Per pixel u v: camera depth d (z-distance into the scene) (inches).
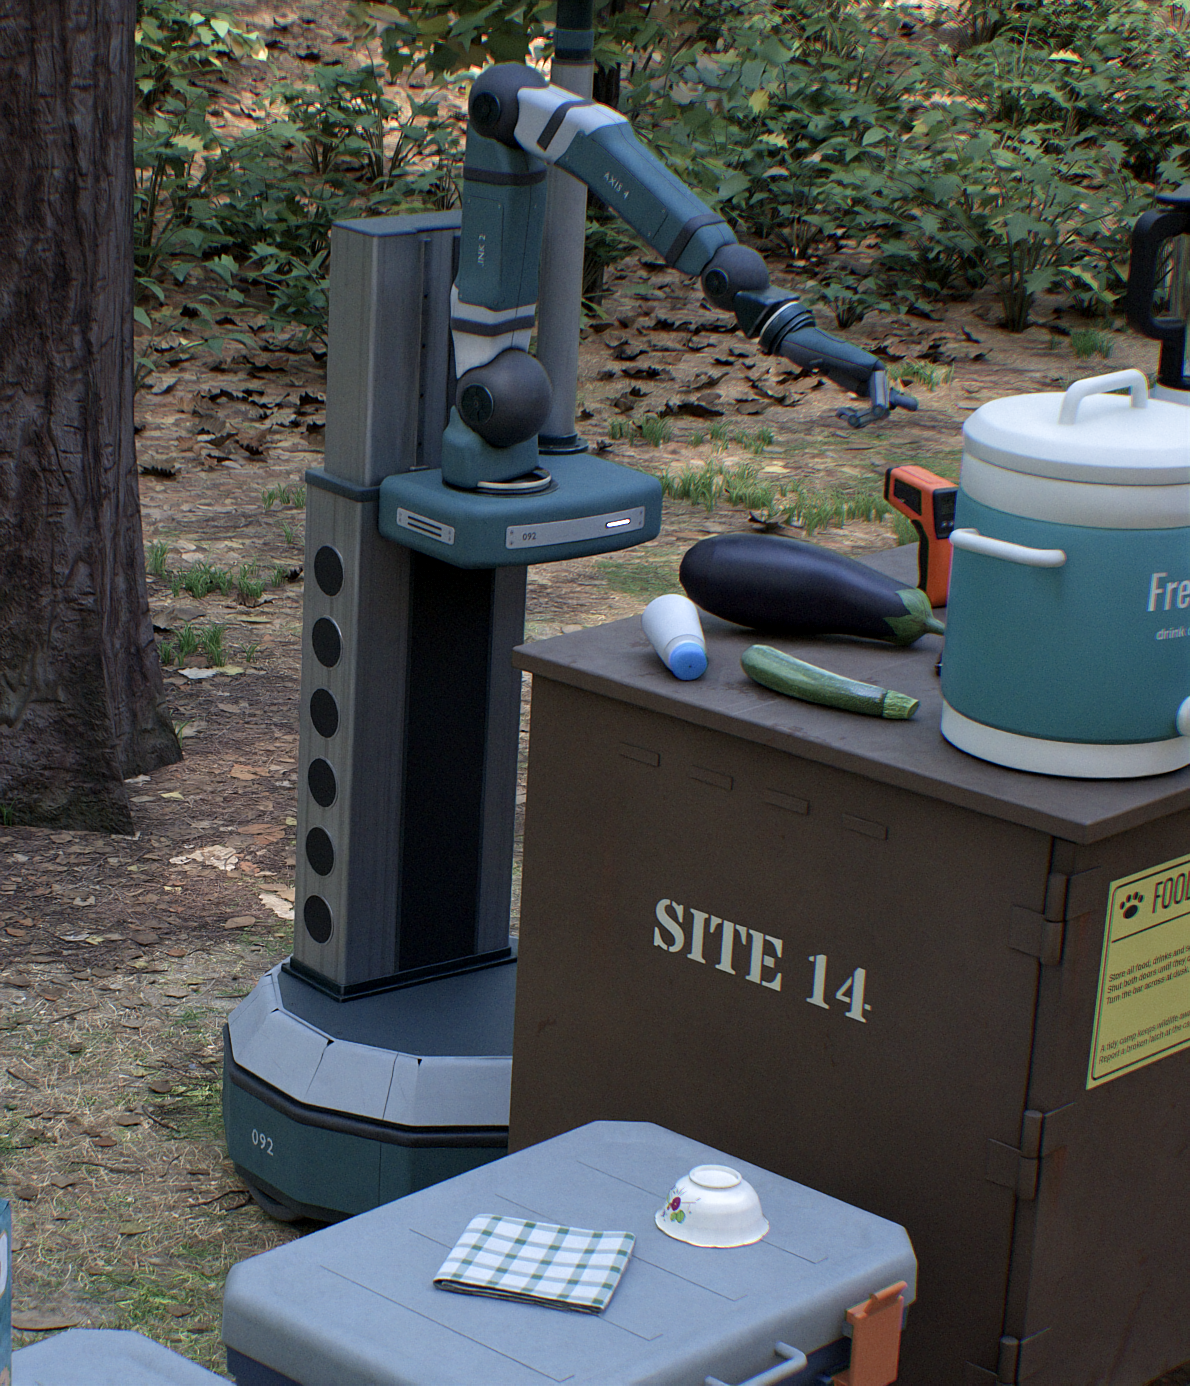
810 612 155.23
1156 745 139.13
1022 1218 141.86
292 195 398.06
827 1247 134.98
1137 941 141.23
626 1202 138.17
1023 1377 143.73
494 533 166.04
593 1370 125.24
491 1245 133.40
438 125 459.96
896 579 166.29
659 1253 134.08
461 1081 171.71
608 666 151.79
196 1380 123.12
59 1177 181.83
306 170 417.44
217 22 491.81
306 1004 177.95
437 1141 170.93
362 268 167.79
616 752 151.94
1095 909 138.41
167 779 241.22
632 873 152.78
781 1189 139.16
